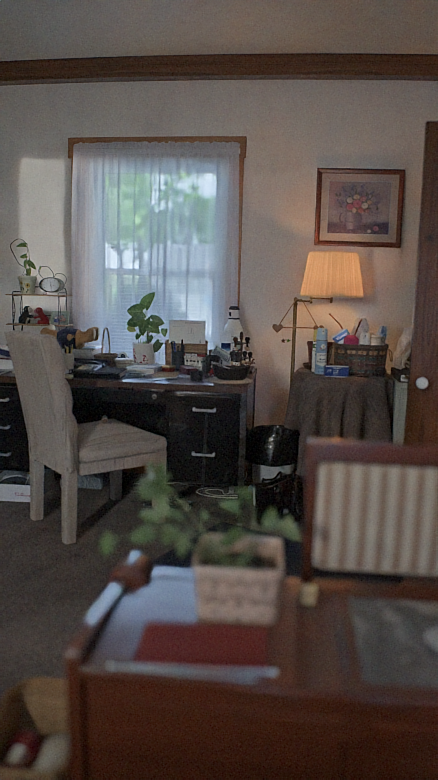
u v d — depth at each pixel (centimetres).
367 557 152.2
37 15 296.0
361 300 365.8
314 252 333.5
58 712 155.2
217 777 119.7
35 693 155.3
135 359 366.2
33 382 281.2
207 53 343.7
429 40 313.0
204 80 355.6
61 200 376.7
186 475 312.1
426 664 120.7
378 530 150.5
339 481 150.5
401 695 111.4
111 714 120.7
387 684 114.7
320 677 116.6
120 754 122.1
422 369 282.7
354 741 115.6
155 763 120.8
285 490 312.0
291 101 352.0
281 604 144.6
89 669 117.0
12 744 145.9
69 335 348.5
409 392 285.1
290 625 135.3
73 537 283.7
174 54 346.3
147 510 147.2
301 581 156.6
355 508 150.6
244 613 135.3
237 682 114.5
